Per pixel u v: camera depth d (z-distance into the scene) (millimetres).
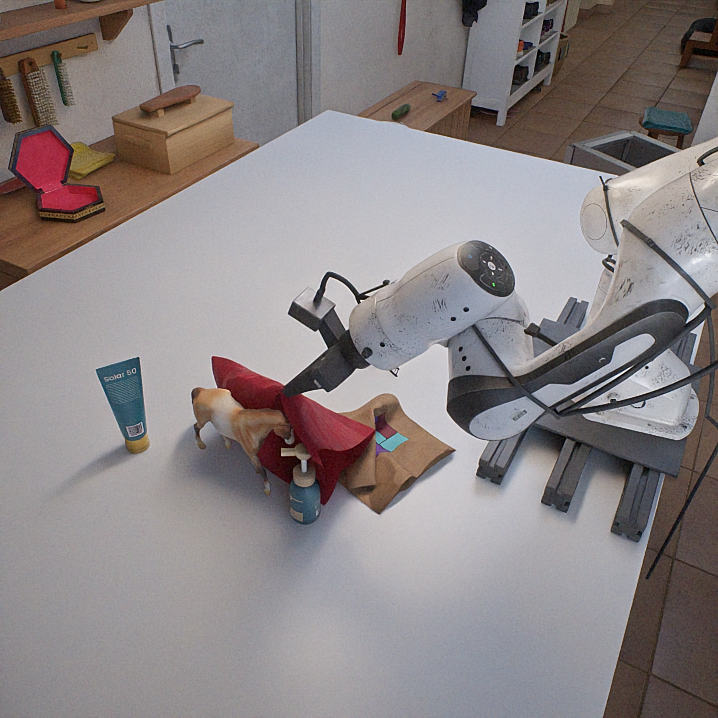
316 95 3124
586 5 7406
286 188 1811
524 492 1020
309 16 2889
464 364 718
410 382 1209
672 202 603
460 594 883
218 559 912
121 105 2156
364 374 1222
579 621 859
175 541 932
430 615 858
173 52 2352
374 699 775
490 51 4517
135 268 1475
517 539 953
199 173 1946
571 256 1579
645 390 1044
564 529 970
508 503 1003
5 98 1745
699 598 1896
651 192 847
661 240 602
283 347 1276
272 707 764
